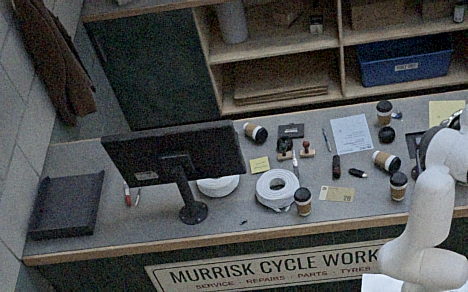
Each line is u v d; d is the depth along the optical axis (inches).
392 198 91.35
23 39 103.54
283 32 144.76
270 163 98.57
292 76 154.27
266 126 103.35
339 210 91.45
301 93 152.82
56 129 112.85
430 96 102.06
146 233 94.00
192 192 97.37
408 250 64.24
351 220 90.13
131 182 92.05
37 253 94.71
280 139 98.68
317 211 91.90
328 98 152.41
